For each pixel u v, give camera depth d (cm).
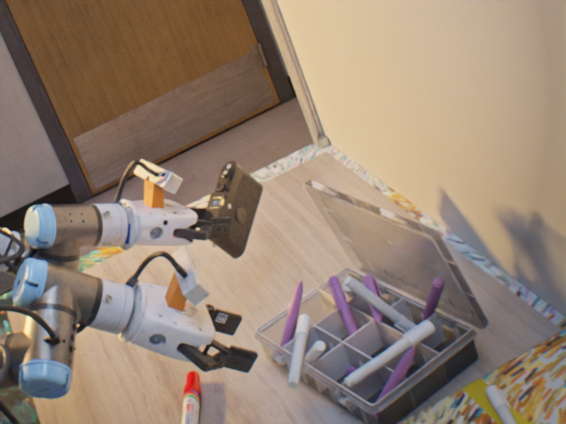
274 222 189.0
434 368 130.6
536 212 130.8
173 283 134.0
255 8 454.9
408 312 145.6
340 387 141.2
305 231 182.0
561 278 131.7
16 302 129.0
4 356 116.7
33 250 155.7
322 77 193.7
